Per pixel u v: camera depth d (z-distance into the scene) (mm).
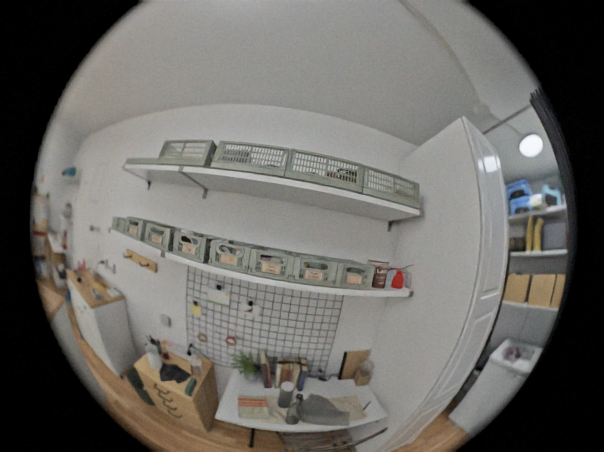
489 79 224
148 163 605
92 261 703
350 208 861
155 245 575
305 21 361
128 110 756
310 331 890
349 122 1058
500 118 377
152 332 753
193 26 279
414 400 347
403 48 383
